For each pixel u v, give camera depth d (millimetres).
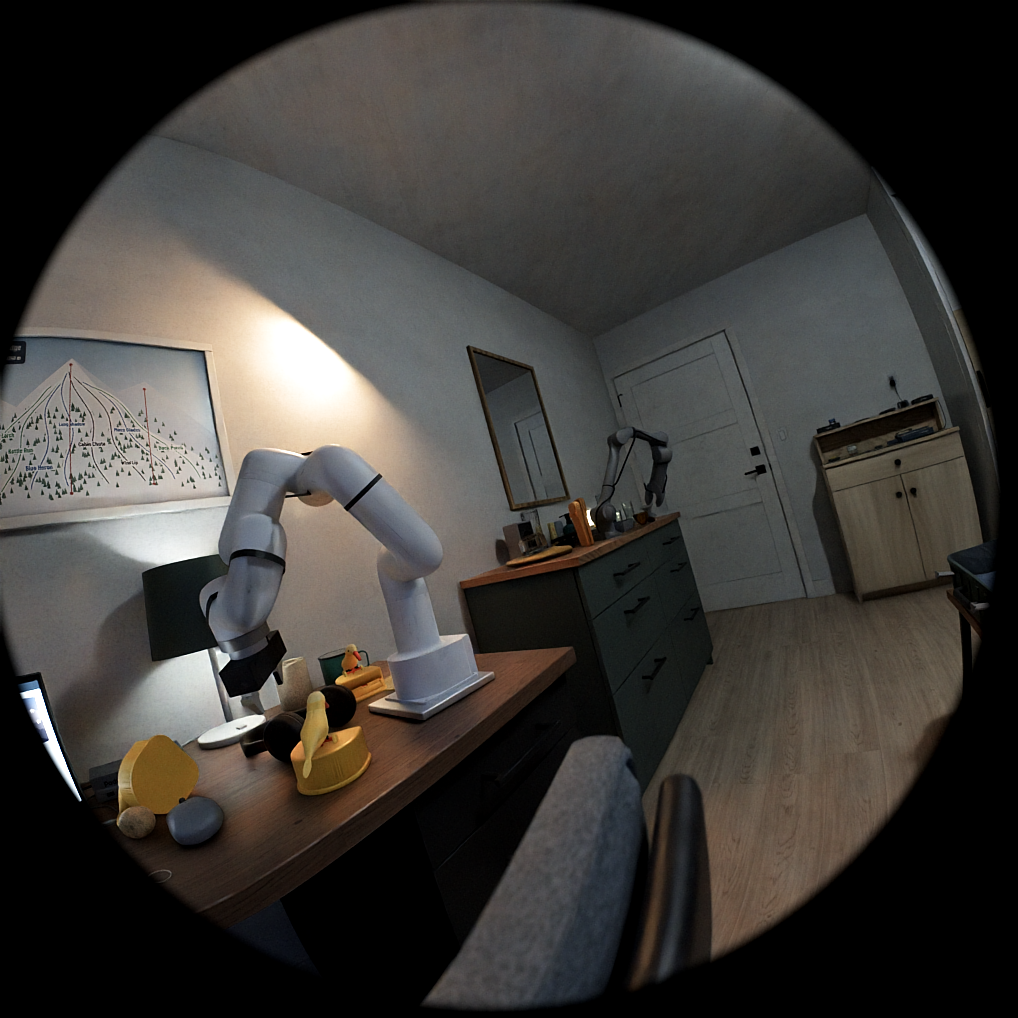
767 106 1523
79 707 709
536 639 1463
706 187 2058
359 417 1474
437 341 1942
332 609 1214
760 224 2491
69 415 808
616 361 3636
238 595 584
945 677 1384
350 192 1604
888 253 2410
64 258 835
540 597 1440
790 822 1076
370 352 1594
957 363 1956
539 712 791
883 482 2367
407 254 1936
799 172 2014
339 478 656
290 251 1409
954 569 1006
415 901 556
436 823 554
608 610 1447
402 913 579
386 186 1627
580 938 102
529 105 1408
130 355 935
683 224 2355
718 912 865
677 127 1626
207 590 614
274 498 688
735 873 972
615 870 131
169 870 364
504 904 106
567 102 1424
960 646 1525
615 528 1924
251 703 607
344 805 468
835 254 2649
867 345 2614
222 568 822
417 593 785
